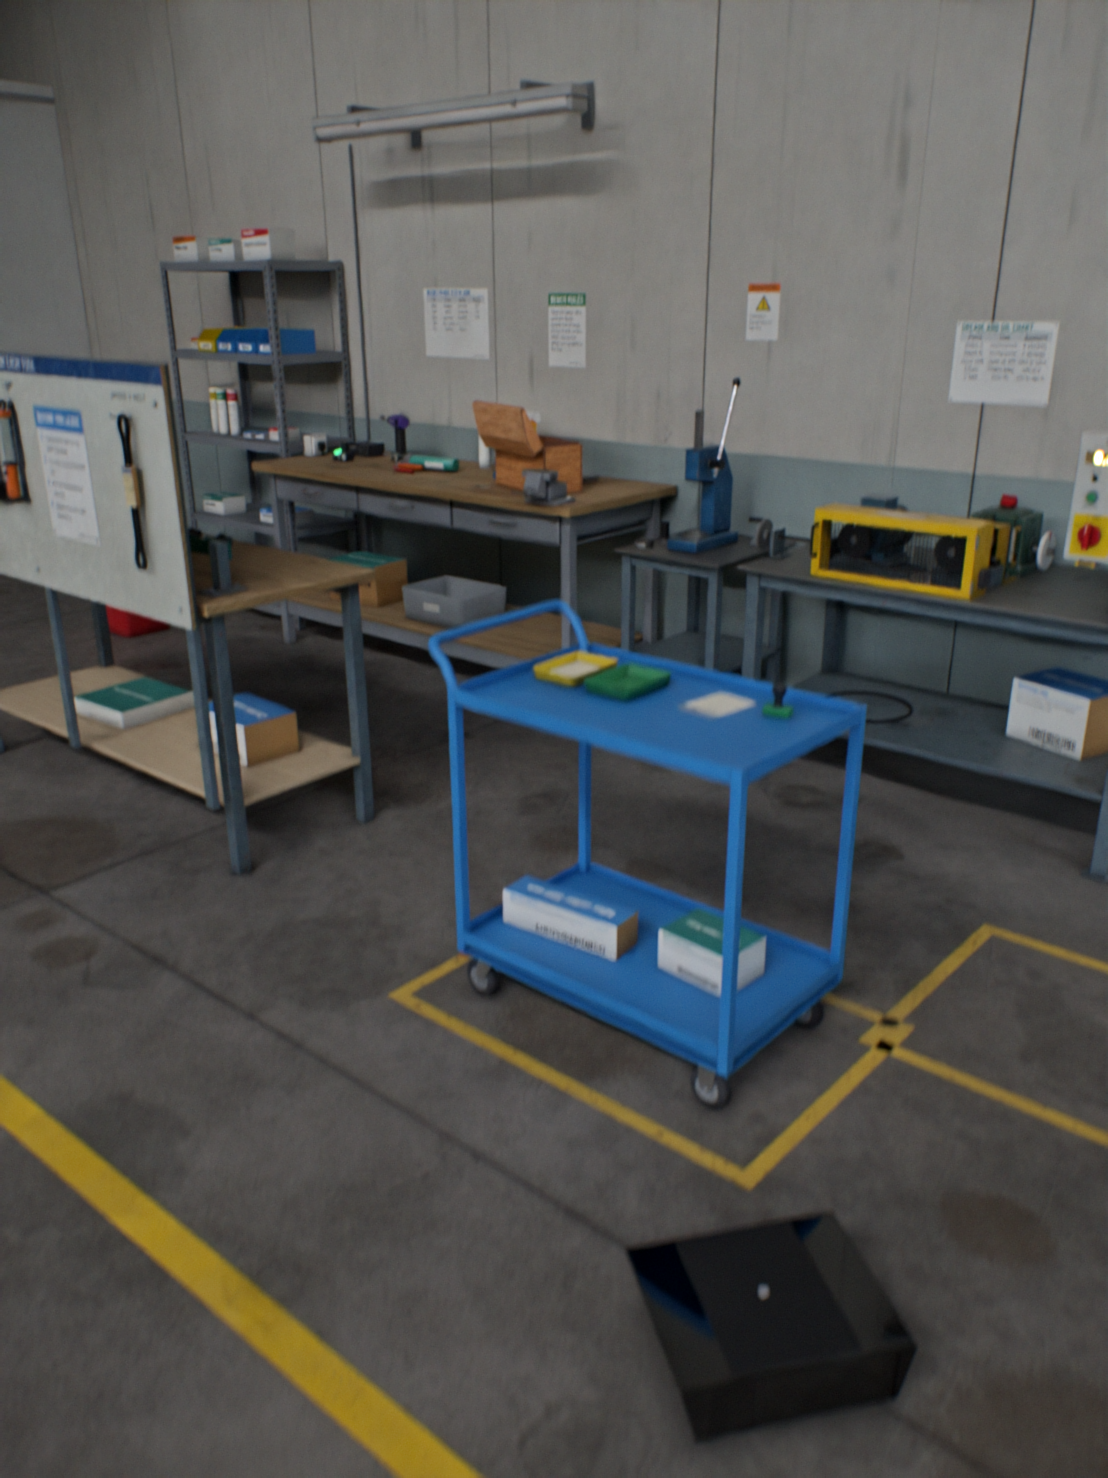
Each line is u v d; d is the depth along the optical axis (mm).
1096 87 3722
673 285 4860
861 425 4496
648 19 4626
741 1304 1990
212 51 6275
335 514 6645
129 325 7443
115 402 3306
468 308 5603
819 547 3956
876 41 4103
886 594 3874
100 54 6891
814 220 4406
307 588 3615
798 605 4878
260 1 5951
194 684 3471
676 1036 2608
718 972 2746
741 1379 1860
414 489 5127
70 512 3630
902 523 3746
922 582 3914
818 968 2871
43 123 7280
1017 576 3952
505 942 2995
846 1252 2097
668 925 2866
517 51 5051
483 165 5325
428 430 5993
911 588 3784
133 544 3449
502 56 5107
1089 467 3412
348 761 3961
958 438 4274
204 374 7080
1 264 7274
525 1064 2808
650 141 4756
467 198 5434
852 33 4148
